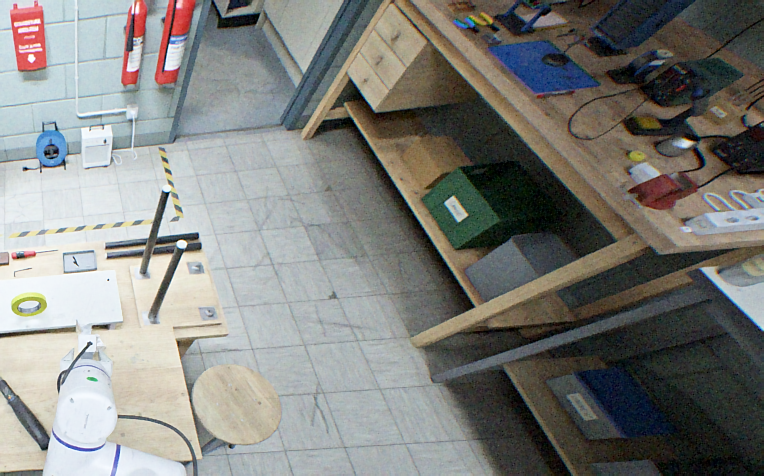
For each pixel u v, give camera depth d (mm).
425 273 2057
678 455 1448
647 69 1282
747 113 1216
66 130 2558
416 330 1920
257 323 2019
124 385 1009
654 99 1271
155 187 2523
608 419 1400
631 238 1138
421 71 1821
